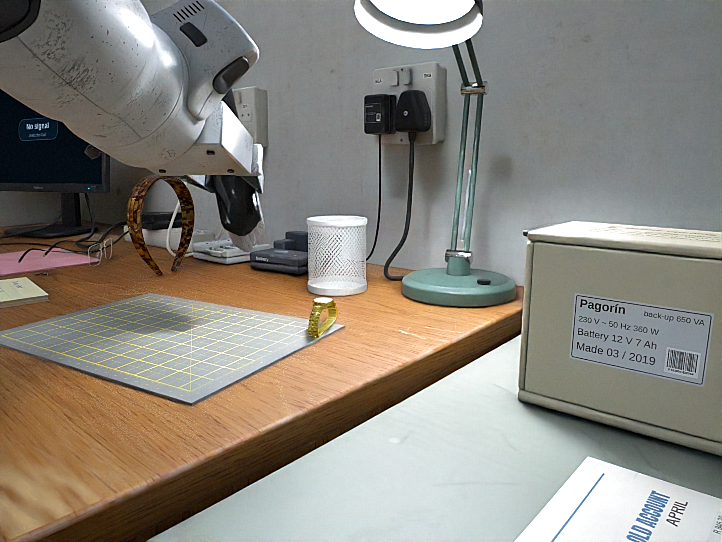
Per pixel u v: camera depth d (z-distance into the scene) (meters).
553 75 0.719
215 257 0.945
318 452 0.368
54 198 1.639
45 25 0.234
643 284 0.363
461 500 0.314
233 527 0.289
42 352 0.491
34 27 0.232
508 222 0.792
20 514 0.264
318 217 0.766
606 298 0.380
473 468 0.347
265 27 1.060
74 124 0.319
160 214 1.117
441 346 0.524
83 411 0.380
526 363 0.428
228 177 0.568
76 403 0.393
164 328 0.567
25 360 0.478
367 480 0.335
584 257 0.386
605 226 0.439
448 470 0.345
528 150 0.757
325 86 0.982
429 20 0.582
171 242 1.089
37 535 0.251
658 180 0.655
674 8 0.615
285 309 0.653
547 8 0.710
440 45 0.590
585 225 0.449
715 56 0.597
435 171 0.859
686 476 0.333
